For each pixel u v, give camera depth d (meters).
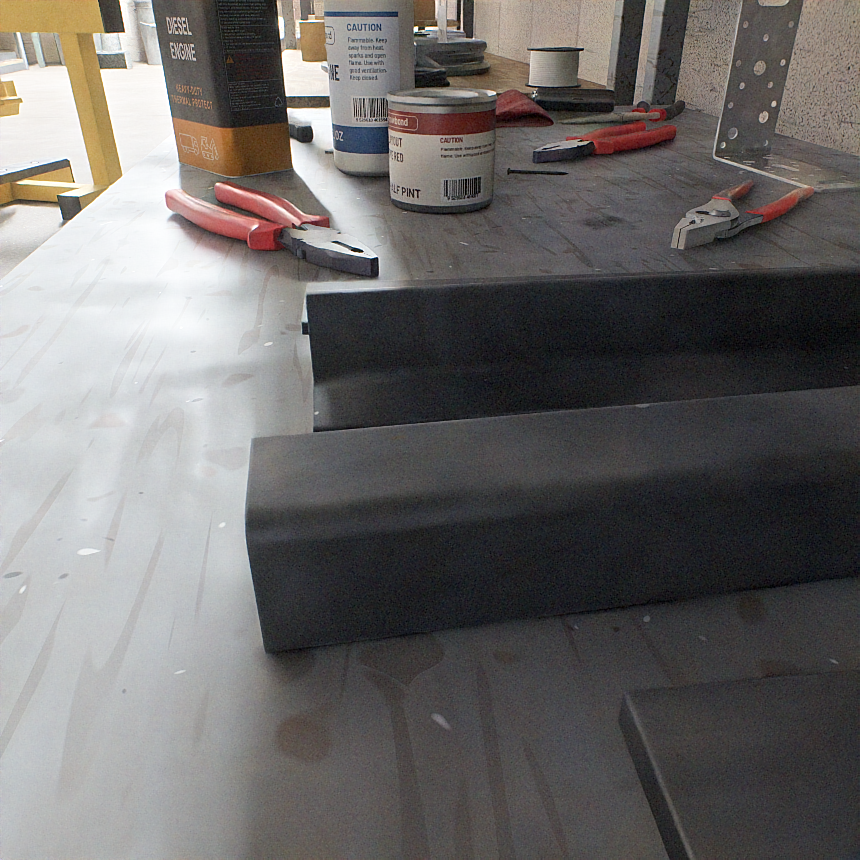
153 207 0.516
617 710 0.147
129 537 0.195
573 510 0.151
